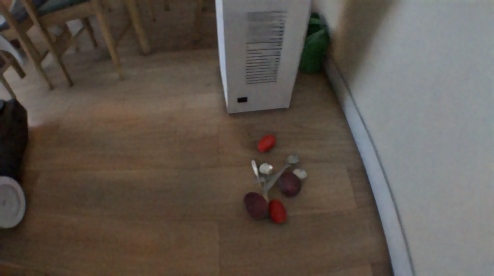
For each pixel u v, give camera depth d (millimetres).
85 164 783
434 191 437
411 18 455
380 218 655
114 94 1004
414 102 502
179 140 843
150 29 1376
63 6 744
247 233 650
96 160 794
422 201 478
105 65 1155
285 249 620
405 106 541
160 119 904
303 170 758
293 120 895
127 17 1541
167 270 585
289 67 742
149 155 807
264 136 851
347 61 856
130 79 1064
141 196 715
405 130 549
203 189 732
